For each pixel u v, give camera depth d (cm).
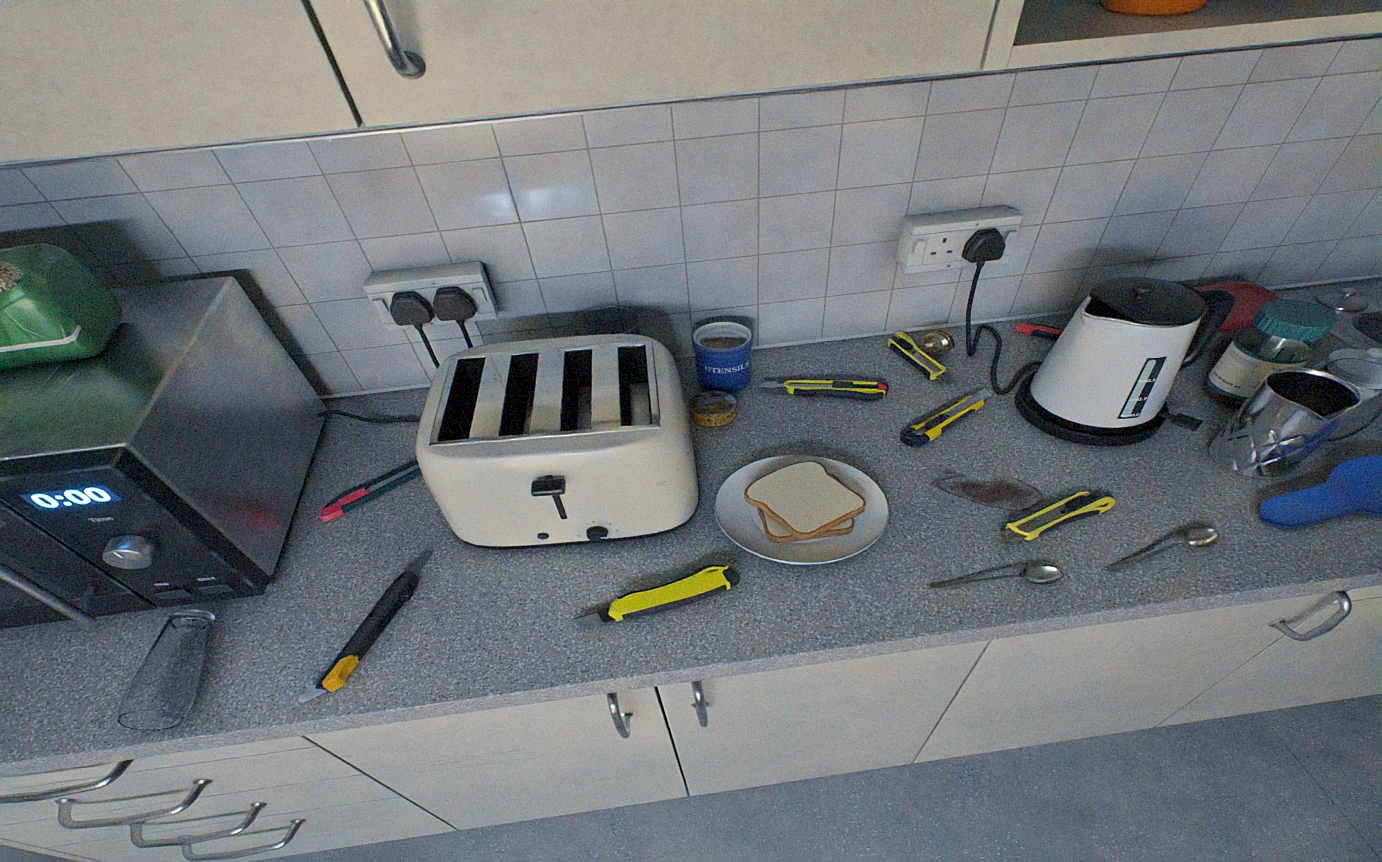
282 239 91.6
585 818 142.1
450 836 141.0
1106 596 77.5
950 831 136.6
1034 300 117.1
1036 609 76.8
